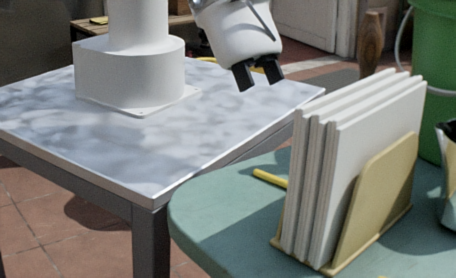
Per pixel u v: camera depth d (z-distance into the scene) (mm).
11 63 2275
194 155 555
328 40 3564
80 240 1645
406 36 3752
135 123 642
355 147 328
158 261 511
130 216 511
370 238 373
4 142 649
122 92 673
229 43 462
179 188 484
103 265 1519
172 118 653
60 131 627
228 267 369
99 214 1789
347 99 345
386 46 3642
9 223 1743
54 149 581
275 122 631
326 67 3284
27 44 2283
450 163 360
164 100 681
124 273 1480
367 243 371
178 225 427
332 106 334
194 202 459
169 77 674
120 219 1755
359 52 464
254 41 461
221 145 575
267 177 484
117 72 666
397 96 358
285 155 536
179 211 447
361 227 353
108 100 690
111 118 660
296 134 345
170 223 440
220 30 466
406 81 384
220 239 404
